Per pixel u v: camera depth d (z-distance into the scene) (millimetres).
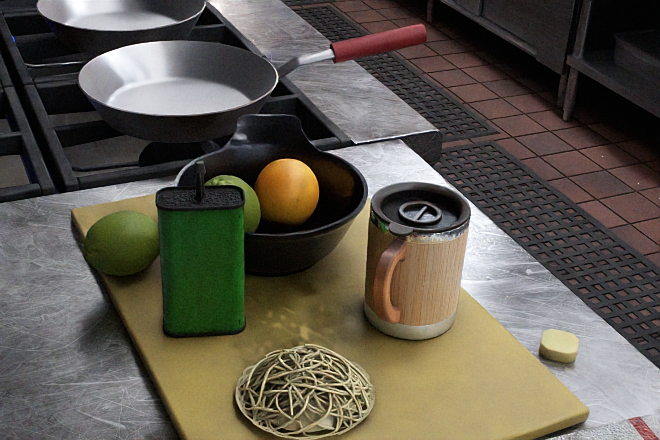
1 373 762
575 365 804
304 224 939
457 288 796
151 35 1341
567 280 2562
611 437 725
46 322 822
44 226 958
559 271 2607
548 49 3493
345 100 1271
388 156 1128
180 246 744
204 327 788
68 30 1333
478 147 3253
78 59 1903
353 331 808
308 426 689
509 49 4111
